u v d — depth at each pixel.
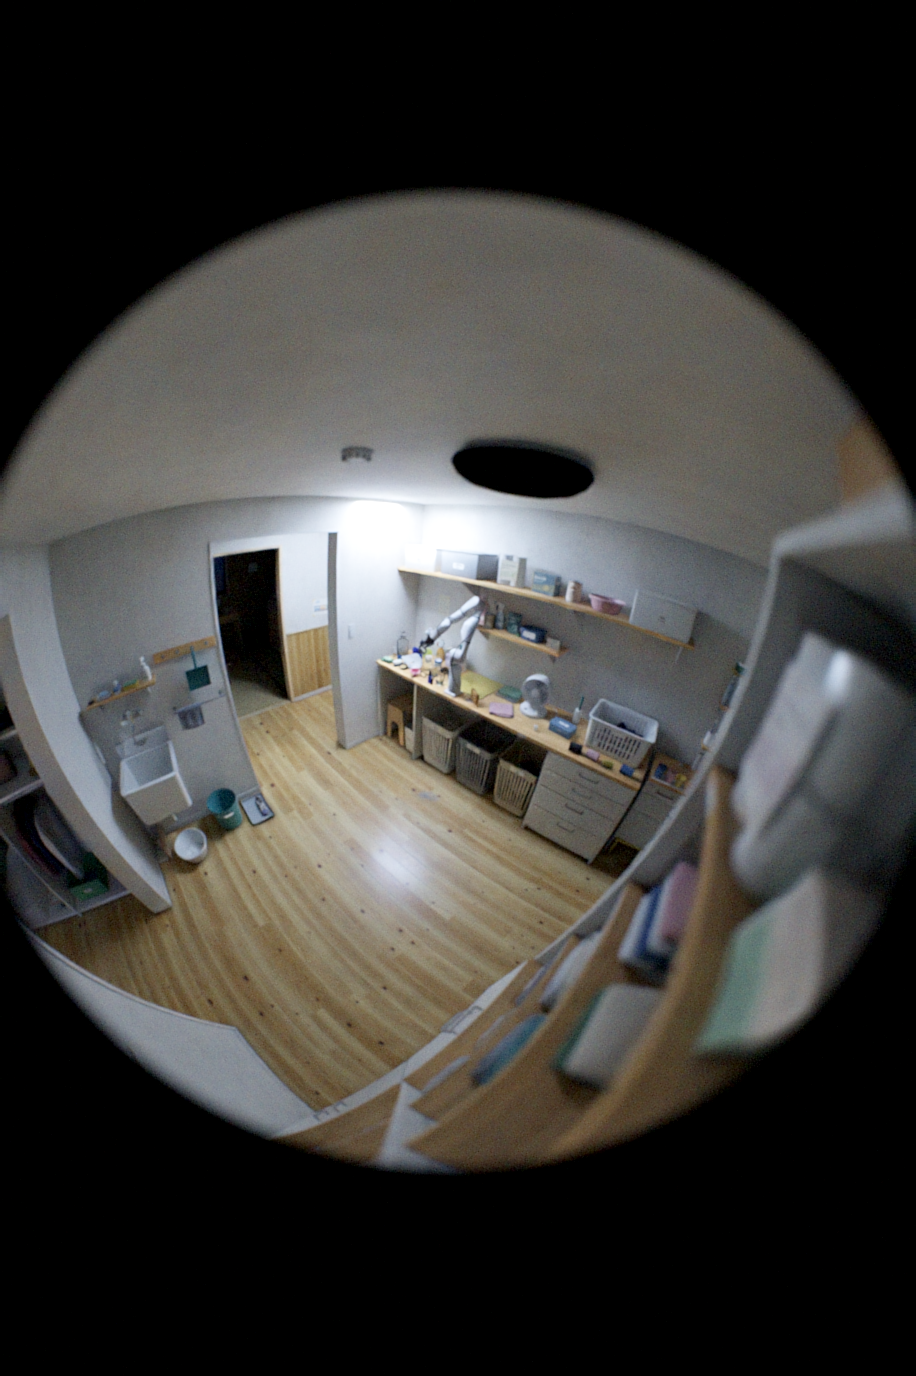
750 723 0.287
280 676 4.194
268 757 2.704
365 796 2.487
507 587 2.105
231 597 4.757
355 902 1.610
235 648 4.975
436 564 2.444
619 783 1.665
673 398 0.219
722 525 0.771
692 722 1.705
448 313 0.158
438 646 3.046
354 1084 0.474
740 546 0.949
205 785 1.868
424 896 1.725
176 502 1.029
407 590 2.897
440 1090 0.208
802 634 0.209
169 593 1.322
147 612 1.234
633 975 0.280
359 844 2.043
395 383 0.342
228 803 2.005
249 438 0.497
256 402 0.321
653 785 1.676
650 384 0.211
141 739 1.352
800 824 0.116
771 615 0.239
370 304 0.133
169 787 1.291
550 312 0.134
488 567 2.276
